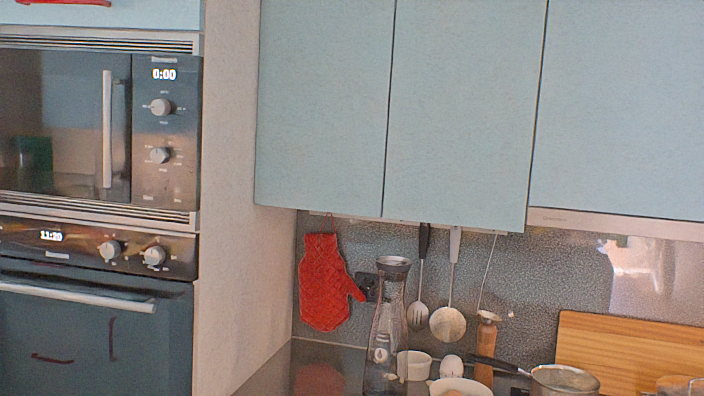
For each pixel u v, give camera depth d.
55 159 1.369
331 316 1.846
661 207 1.326
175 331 1.350
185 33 1.248
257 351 1.687
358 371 1.721
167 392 1.376
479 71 1.384
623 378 1.654
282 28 1.486
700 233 1.313
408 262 1.544
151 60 1.275
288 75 1.497
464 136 1.411
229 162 1.418
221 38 1.325
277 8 1.482
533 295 1.736
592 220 1.365
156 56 1.271
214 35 1.295
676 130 1.299
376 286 1.838
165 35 1.260
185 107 1.269
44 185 1.385
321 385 1.624
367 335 1.876
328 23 1.456
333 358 1.798
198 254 1.325
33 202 1.395
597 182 1.352
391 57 1.433
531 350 1.757
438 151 1.430
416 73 1.420
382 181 1.473
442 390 1.556
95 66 1.314
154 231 1.325
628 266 1.663
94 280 1.386
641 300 1.665
